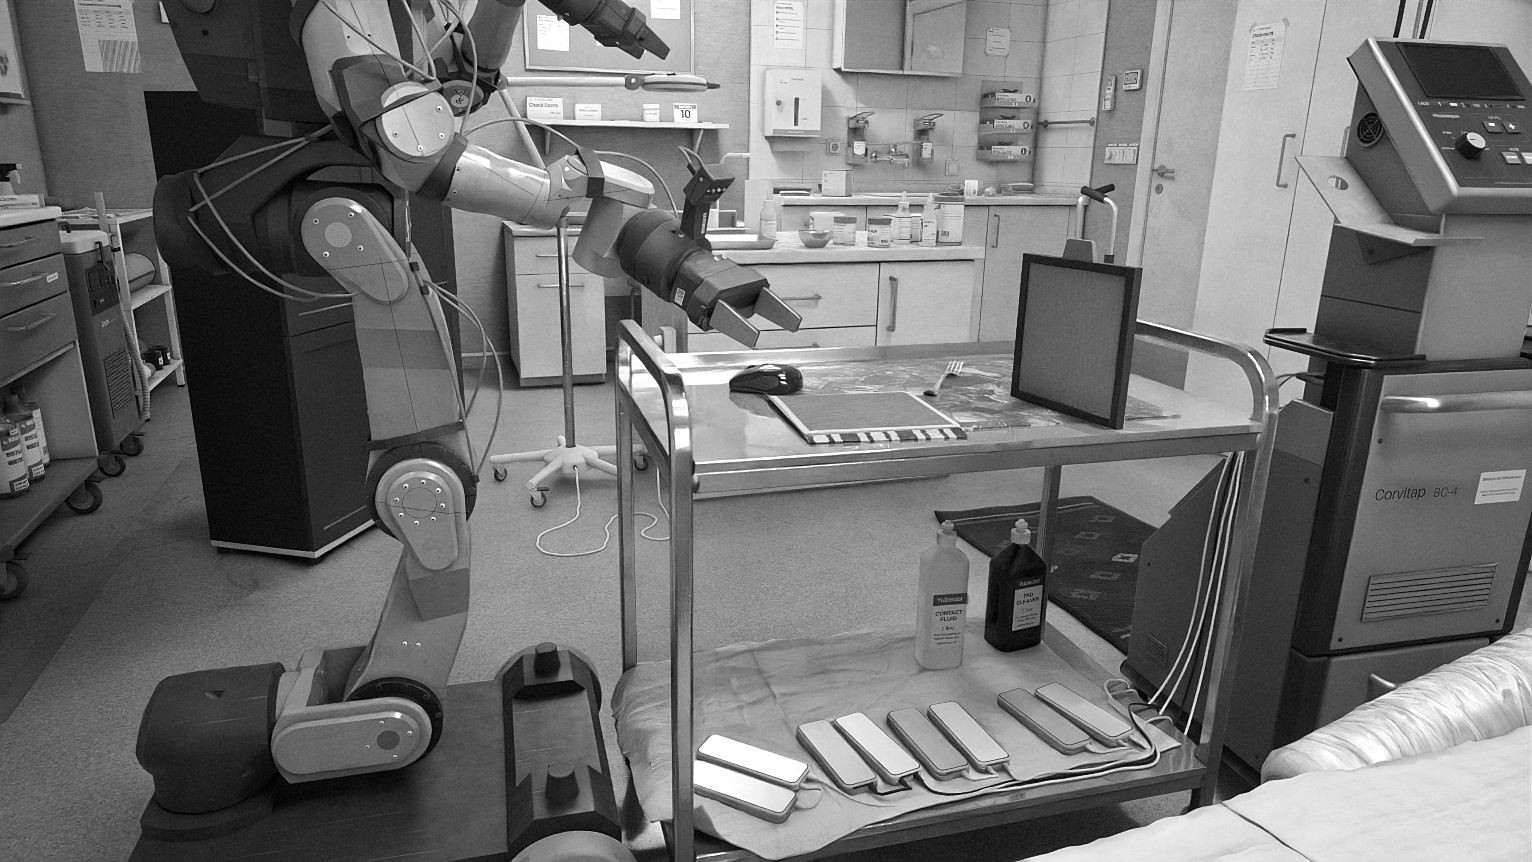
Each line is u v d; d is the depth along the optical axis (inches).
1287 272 128.19
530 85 112.62
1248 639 62.57
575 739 58.78
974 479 131.51
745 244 112.65
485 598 94.20
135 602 92.23
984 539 109.99
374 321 47.31
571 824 51.09
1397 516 56.01
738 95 195.99
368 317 47.19
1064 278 50.49
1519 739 25.41
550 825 50.77
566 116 186.57
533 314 173.06
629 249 43.57
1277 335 59.95
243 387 96.93
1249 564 52.72
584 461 123.94
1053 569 102.41
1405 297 54.52
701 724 59.08
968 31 207.65
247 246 45.85
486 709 63.35
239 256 46.15
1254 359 50.95
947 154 213.67
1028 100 210.57
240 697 51.87
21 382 110.97
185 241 45.08
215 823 51.10
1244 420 50.87
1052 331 51.53
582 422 156.32
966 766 54.30
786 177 203.36
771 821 50.33
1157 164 184.02
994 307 204.55
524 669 65.06
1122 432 48.25
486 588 96.36
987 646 69.11
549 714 61.36
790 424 48.74
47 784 65.78
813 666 65.81
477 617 90.33
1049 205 202.67
